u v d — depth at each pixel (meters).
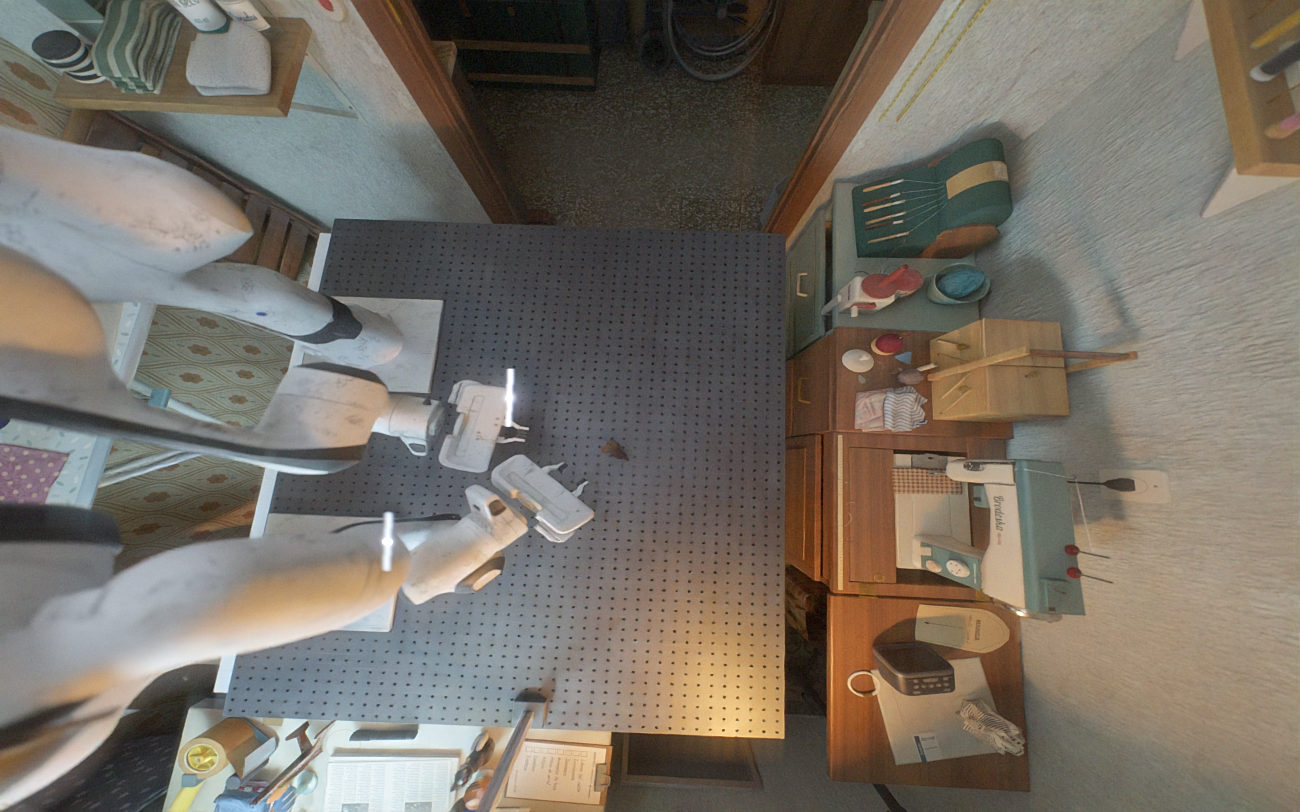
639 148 1.790
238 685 0.598
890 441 0.795
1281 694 0.446
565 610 0.618
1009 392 0.661
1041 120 0.782
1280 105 0.417
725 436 0.666
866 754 0.699
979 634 0.733
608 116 1.819
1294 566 0.444
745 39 1.768
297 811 0.698
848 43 1.630
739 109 1.827
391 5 0.628
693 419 0.671
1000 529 0.589
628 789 0.995
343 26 0.669
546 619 0.615
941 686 0.641
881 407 0.765
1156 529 0.565
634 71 1.863
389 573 0.303
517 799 0.702
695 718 0.592
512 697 0.596
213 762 0.671
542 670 0.603
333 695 0.596
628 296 0.711
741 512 0.645
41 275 0.196
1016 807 0.728
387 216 1.216
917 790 0.970
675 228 1.720
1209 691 0.501
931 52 0.665
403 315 0.692
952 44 0.651
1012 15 0.606
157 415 0.252
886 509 0.772
